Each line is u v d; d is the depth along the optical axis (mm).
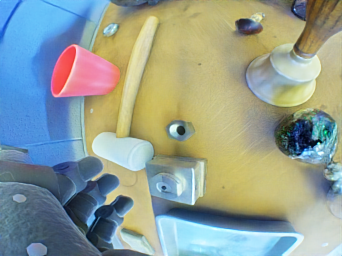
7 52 99
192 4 133
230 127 149
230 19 119
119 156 161
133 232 282
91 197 60
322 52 79
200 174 157
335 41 63
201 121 164
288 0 67
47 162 217
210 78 150
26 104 170
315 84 92
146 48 162
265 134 132
